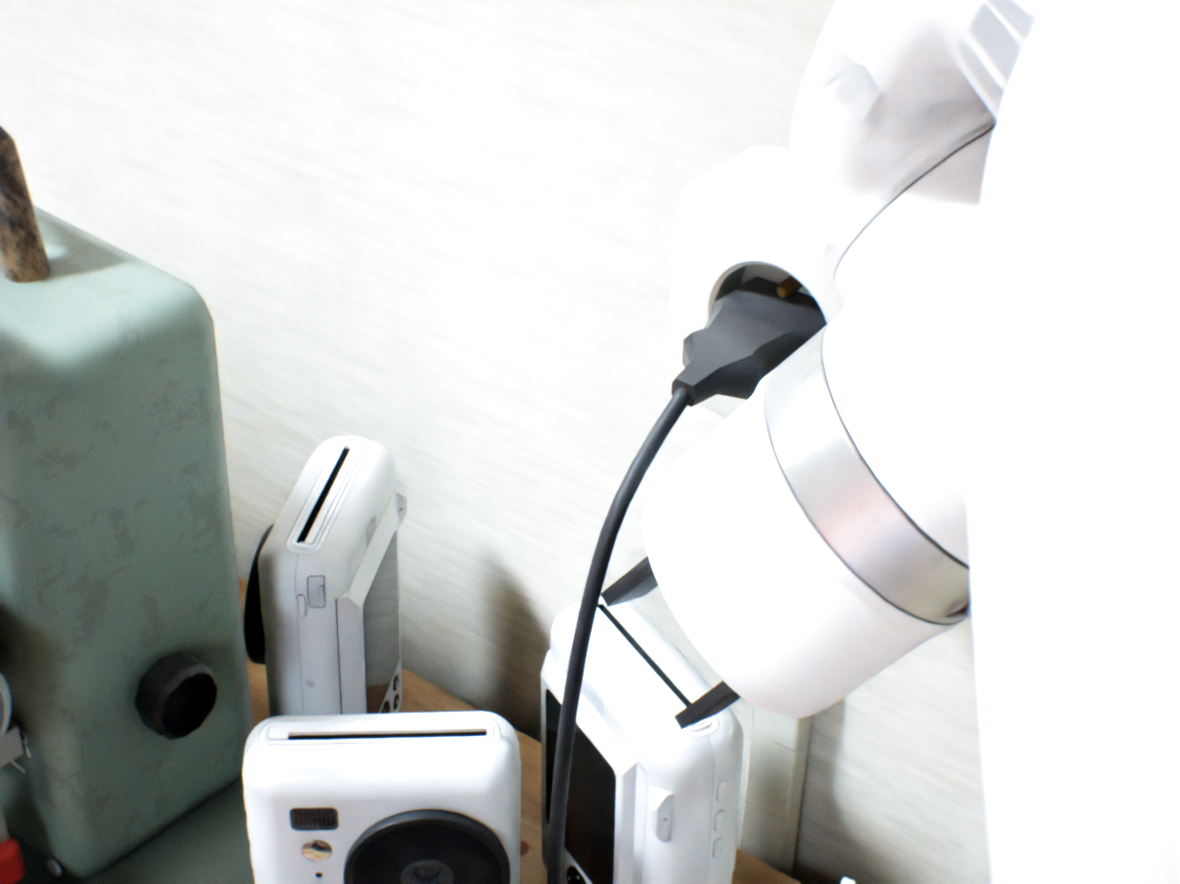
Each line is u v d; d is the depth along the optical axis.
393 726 0.550
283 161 0.696
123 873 0.600
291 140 0.688
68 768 0.563
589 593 0.503
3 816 0.559
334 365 0.729
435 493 0.724
